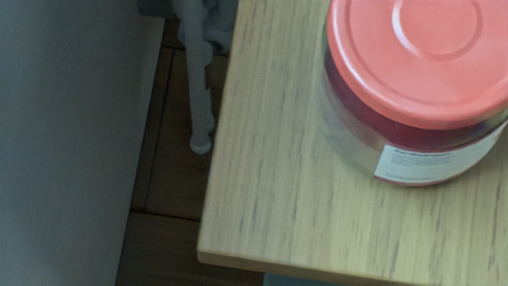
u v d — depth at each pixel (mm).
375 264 507
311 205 514
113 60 1030
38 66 742
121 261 1271
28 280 810
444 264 508
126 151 1197
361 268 507
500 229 513
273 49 535
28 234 787
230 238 509
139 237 1279
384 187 517
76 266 998
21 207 754
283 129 524
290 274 522
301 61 534
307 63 533
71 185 918
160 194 1293
